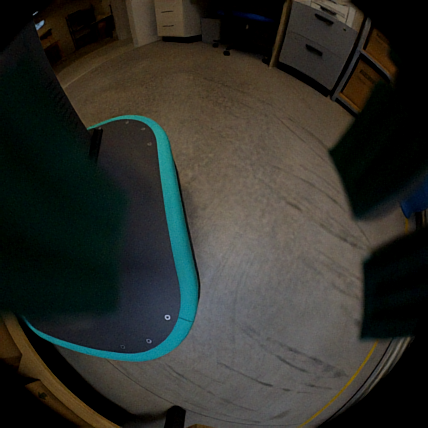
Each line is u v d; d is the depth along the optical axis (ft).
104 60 3.616
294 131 2.034
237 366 1.012
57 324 0.443
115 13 3.309
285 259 1.414
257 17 1.731
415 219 1.483
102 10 4.872
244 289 1.326
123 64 3.115
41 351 0.746
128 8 2.087
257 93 2.367
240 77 2.593
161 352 0.465
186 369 1.006
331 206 1.613
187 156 1.811
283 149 1.887
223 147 1.864
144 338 0.482
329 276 1.316
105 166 0.758
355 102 2.219
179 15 2.535
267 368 0.969
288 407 0.564
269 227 1.531
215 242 1.483
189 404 0.767
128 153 0.784
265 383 0.873
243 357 1.055
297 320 1.171
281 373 0.912
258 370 0.970
